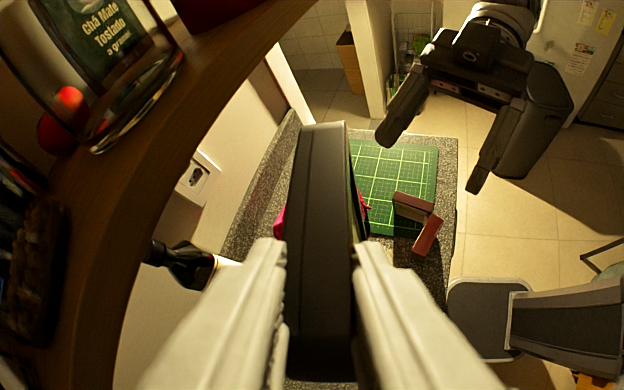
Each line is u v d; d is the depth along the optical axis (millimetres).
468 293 838
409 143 534
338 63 2270
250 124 457
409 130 1701
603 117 1225
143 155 70
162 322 242
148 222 72
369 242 80
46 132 76
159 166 78
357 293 52
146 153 71
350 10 1098
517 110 156
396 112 197
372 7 1199
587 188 1159
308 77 2329
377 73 1430
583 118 1319
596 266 881
